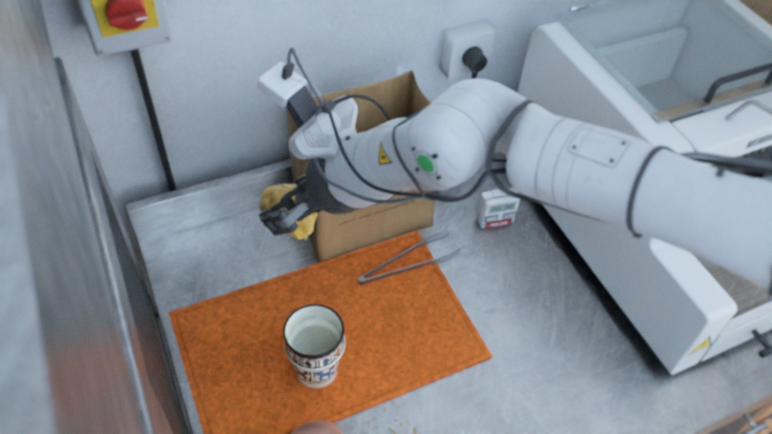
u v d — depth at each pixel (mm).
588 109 1097
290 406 1041
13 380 265
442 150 578
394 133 620
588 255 1217
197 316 1129
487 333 1150
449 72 1277
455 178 595
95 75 1016
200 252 1217
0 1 475
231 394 1047
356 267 1212
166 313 1135
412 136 592
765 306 1052
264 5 1055
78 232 507
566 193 544
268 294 1165
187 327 1115
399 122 669
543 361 1123
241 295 1160
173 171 1210
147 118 1109
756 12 1275
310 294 1170
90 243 564
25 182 352
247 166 1278
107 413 383
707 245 480
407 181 648
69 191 531
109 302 568
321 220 1139
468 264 1238
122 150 1132
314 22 1116
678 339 1056
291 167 1208
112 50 920
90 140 971
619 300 1170
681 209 487
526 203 1341
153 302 1436
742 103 1058
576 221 1221
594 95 1073
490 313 1175
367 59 1220
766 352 1082
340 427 1030
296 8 1083
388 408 1054
